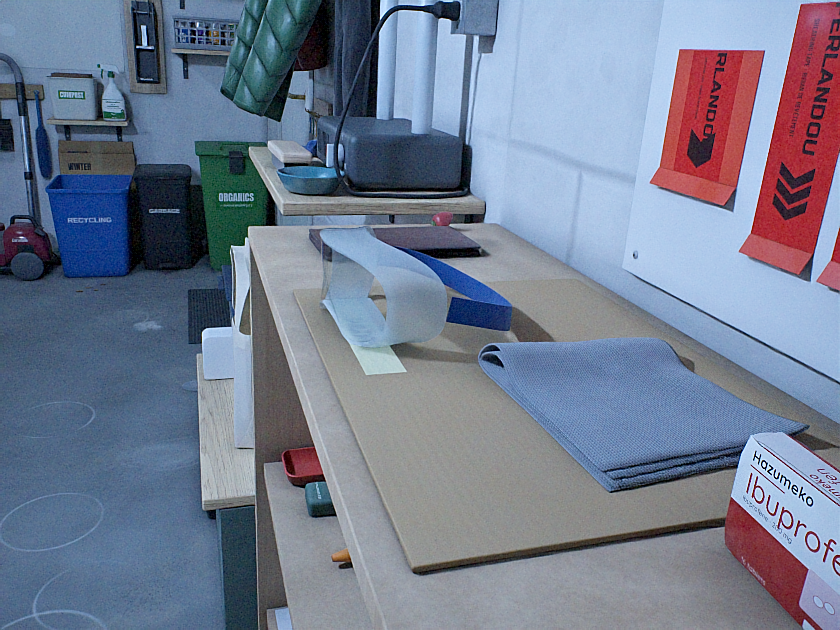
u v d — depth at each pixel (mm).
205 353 1457
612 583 322
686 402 478
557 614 302
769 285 527
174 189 3579
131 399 2360
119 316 3055
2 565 1595
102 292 3328
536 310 657
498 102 1005
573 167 816
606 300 697
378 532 347
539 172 897
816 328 489
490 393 489
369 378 501
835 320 474
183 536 1722
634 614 305
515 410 467
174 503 1843
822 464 308
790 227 504
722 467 414
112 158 3787
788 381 532
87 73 3652
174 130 3863
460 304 537
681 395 486
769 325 529
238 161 3496
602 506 371
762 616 308
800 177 494
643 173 667
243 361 1182
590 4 766
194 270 3727
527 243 914
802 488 298
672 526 359
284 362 977
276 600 1108
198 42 3538
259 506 1042
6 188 3723
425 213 1040
